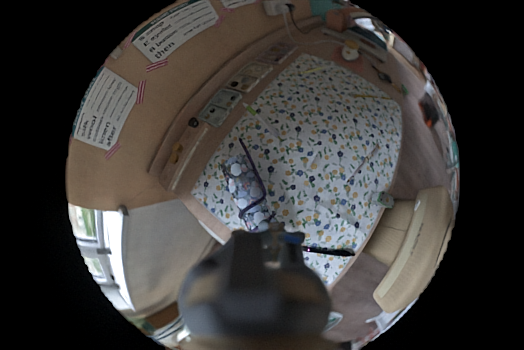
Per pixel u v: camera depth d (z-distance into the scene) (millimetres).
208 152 324
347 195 249
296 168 277
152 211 388
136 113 193
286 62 330
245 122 316
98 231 254
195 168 325
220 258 72
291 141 288
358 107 267
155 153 306
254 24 245
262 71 333
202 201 307
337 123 272
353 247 227
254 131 307
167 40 121
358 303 765
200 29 157
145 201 342
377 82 262
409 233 155
